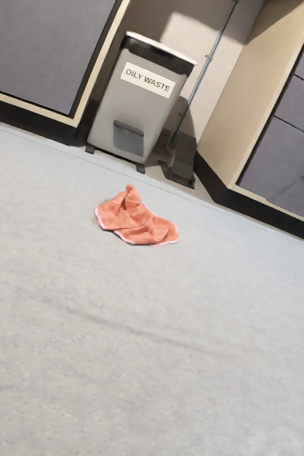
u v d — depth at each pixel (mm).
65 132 1225
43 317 488
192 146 1504
